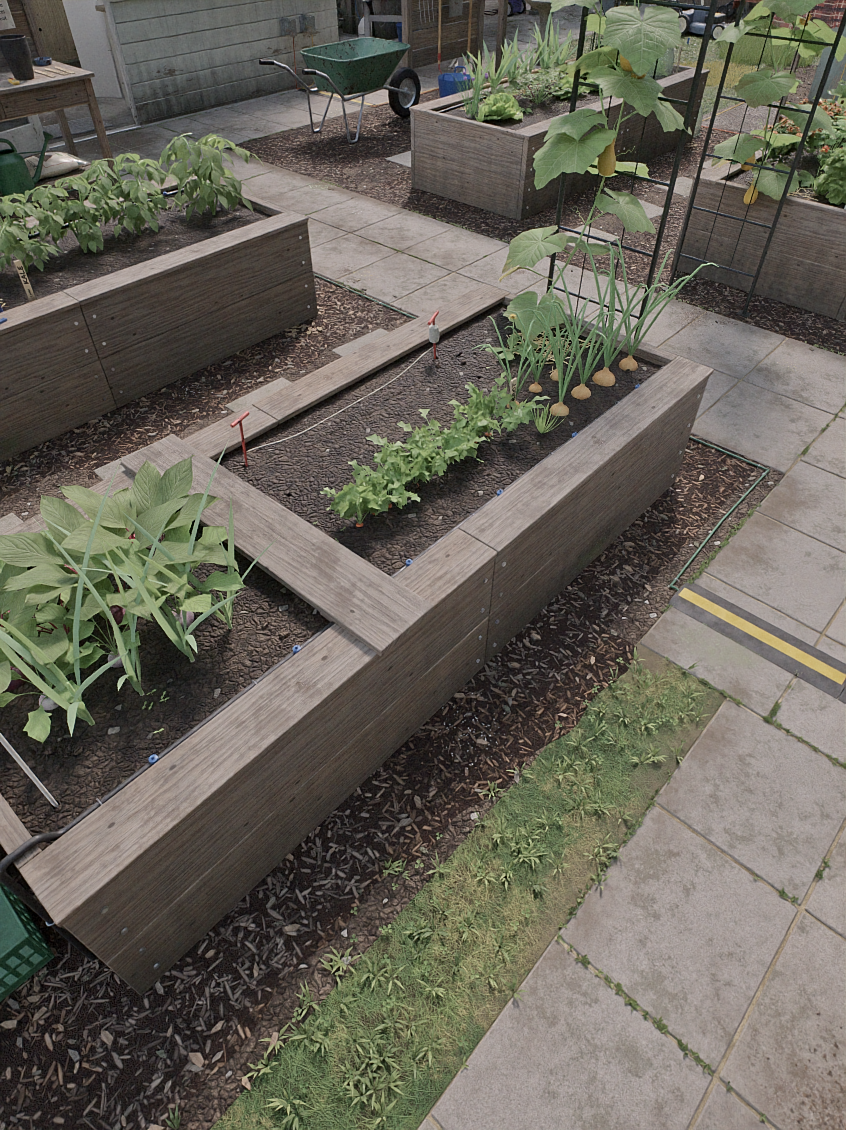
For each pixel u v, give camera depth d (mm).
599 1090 1430
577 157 2331
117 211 3243
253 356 3473
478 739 1984
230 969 1586
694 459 2888
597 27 2437
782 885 1710
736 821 1822
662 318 3736
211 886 1542
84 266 3093
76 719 1500
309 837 1796
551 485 1987
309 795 1687
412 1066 1460
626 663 2172
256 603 1726
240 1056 1473
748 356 3460
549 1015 1522
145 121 6302
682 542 2547
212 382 3307
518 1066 1459
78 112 6601
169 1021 1517
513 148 4451
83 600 1509
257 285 3389
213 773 1375
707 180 3781
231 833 1494
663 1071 1452
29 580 1452
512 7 10014
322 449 2167
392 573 1800
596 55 2363
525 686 2115
